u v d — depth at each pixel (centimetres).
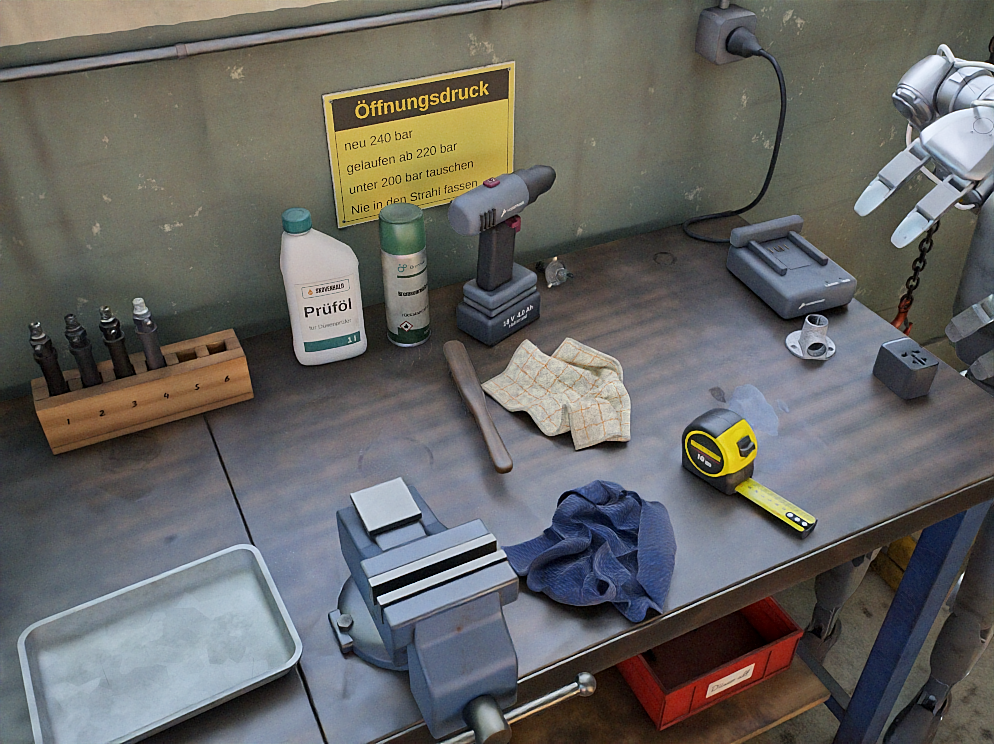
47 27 111.2
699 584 106.1
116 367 121.6
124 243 130.2
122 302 135.1
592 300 149.9
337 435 124.9
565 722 168.9
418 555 86.9
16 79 111.2
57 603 103.8
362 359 137.7
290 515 113.8
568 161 156.3
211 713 93.5
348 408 129.2
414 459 121.4
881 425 127.1
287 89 127.9
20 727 92.5
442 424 126.7
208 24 118.7
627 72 151.4
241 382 128.3
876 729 169.9
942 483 118.7
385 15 126.8
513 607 103.5
